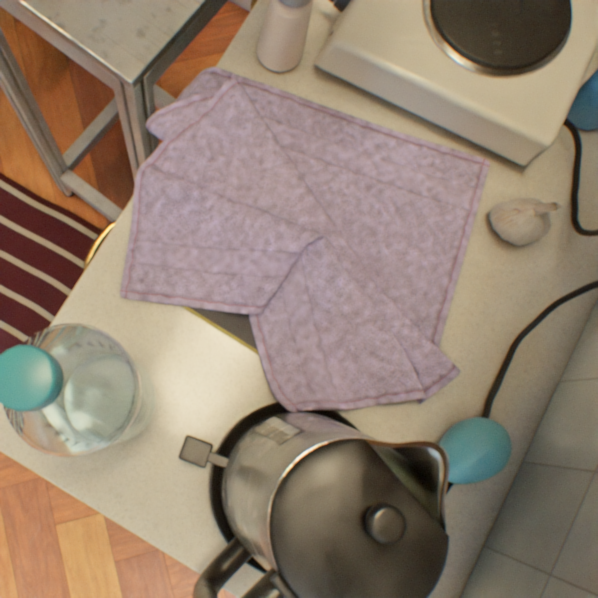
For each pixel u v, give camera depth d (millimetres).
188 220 579
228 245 568
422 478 362
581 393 522
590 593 393
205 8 682
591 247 592
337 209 589
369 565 321
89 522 1376
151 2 666
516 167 607
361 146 602
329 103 618
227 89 592
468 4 556
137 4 666
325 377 560
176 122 601
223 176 580
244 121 588
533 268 587
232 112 592
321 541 323
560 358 570
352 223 586
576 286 584
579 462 475
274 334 565
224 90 593
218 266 573
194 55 1605
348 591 320
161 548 533
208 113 598
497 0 560
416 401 561
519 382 566
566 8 557
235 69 624
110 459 547
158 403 557
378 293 559
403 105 595
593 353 537
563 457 497
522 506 514
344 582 320
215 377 563
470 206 594
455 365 541
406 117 616
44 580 1351
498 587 485
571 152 611
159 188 577
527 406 561
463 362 568
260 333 565
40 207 1509
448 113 572
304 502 329
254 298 554
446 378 541
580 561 417
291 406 519
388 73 563
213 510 518
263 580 343
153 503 540
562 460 496
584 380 528
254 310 557
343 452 336
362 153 601
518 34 551
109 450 549
